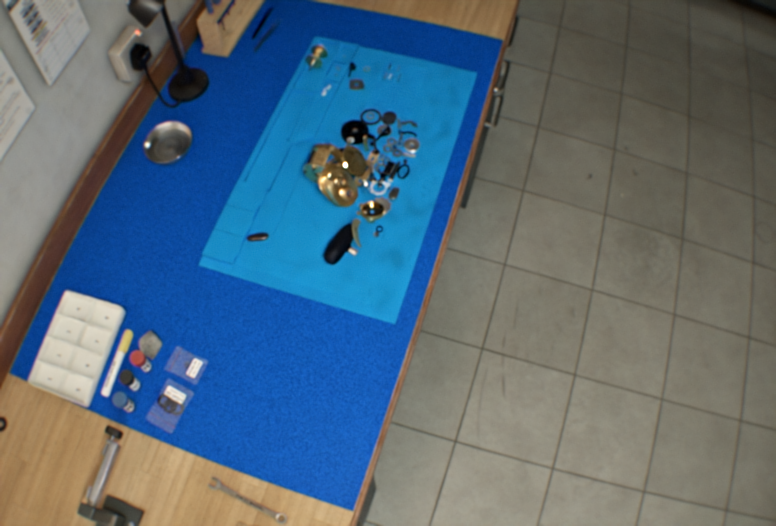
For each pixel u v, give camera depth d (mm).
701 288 2073
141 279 1234
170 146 1355
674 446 1849
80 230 1286
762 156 2314
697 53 2557
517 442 1879
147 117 1409
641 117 2390
